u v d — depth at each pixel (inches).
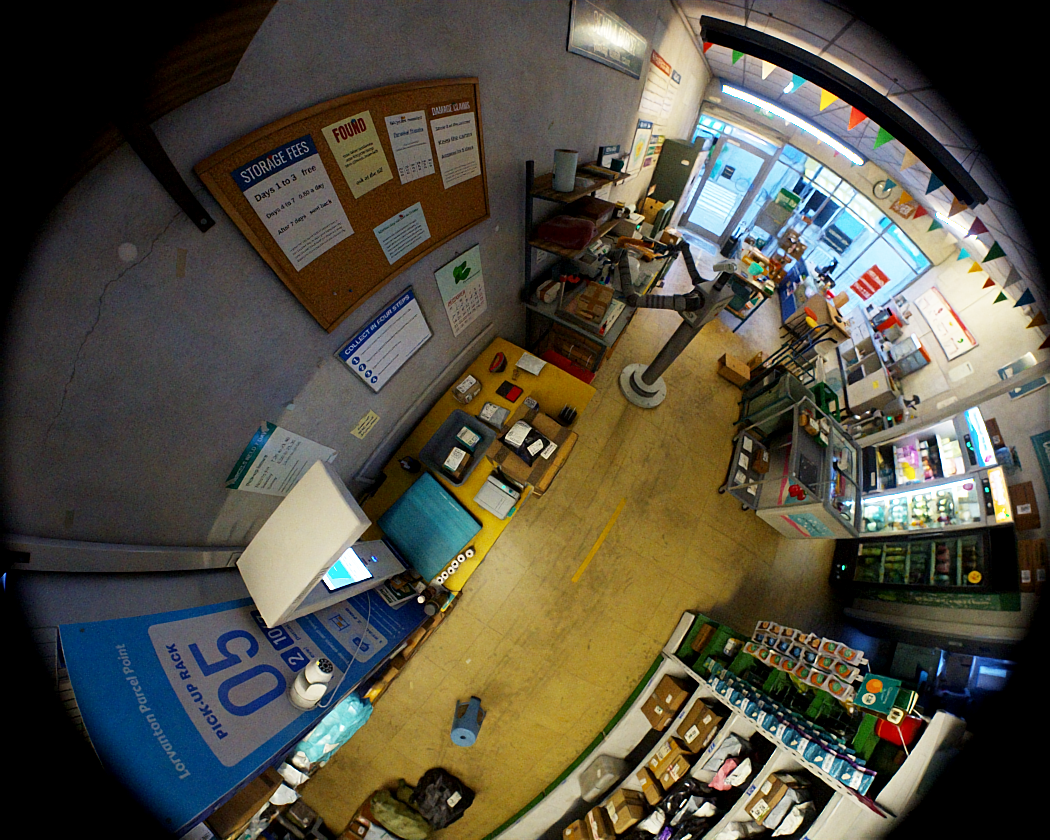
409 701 52.70
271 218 12.05
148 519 10.43
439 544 45.32
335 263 20.74
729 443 86.58
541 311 64.11
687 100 53.20
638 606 66.36
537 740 48.77
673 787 21.18
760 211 104.36
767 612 61.35
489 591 68.51
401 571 38.97
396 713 50.29
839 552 63.58
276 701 8.91
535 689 56.55
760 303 87.11
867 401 78.87
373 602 31.91
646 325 107.43
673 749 29.66
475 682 57.06
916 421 29.56
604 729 49.15
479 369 62.07
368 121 11.87
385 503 49.84
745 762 16.36
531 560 72.24
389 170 17.75
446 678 57.09
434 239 30.19
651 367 81.31
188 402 13.11
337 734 13.52
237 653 9.69
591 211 45.47
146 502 10.18
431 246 30.54
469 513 49.73
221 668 7.49
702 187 120.49
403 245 26.76
